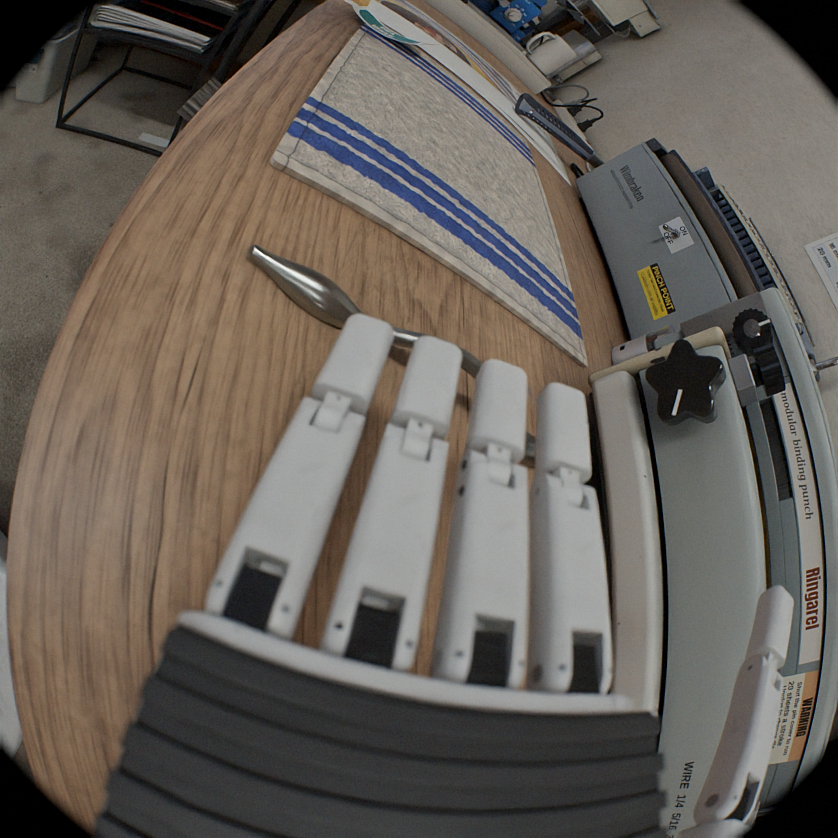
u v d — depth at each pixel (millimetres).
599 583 74
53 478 73
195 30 617
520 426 99
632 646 172
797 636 149
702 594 166
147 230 106
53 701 52
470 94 374
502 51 686
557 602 70
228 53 686
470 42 591
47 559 66
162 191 112
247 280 130
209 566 98
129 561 83
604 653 63
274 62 170
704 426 191
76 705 56
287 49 182
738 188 548
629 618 180
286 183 154
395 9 373
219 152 132
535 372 249
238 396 118
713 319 256
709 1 501
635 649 171
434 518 76
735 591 151
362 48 243
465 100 349
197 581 94
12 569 58
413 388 98
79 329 86
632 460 207
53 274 711
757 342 207
